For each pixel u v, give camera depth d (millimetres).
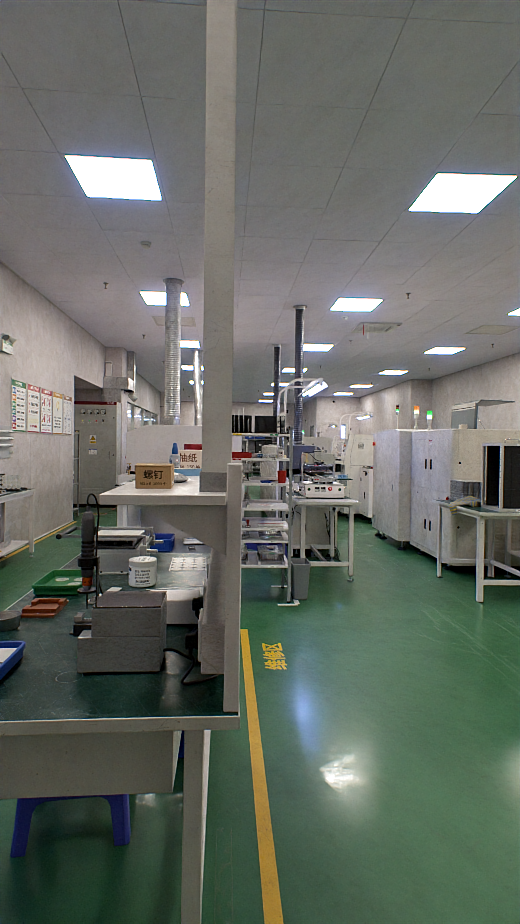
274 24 2468
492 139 3348
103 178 3894
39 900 1491
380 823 1798
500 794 1964
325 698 2658
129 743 1109
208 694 1093
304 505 4907
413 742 2284
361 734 2337
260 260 5532
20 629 1458
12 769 1095
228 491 1013
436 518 5679
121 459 10706
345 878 1573
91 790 1106
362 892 1527
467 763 2146
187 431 6176
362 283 6260
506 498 4361
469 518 5310
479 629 3712
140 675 1178
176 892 1517
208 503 998
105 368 10652
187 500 996
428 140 3361
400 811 1858
